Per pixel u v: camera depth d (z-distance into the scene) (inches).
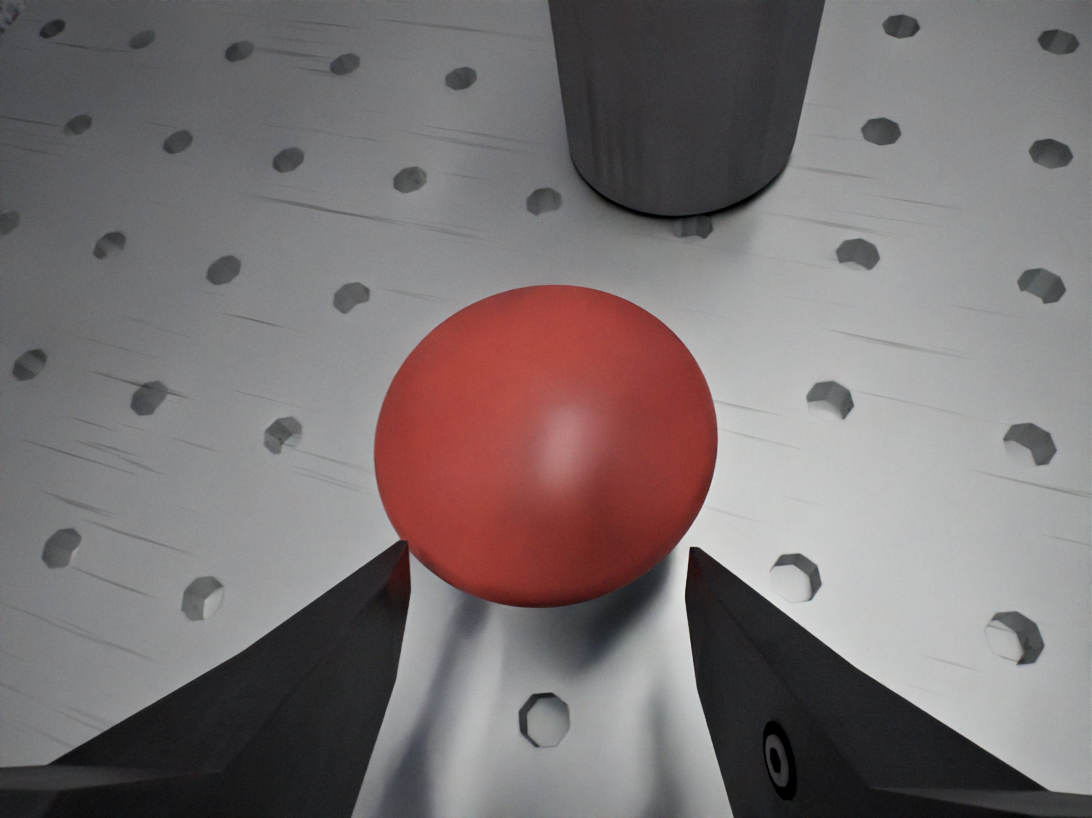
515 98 10.95
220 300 10.06
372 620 4.05
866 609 7.26
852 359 8.42
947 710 6.79
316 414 9.08
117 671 8.02
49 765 2.68
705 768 6.86
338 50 11.97
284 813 3.18
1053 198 8.97
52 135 12.05
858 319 8.63
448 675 7.53
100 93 12.34
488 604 7.79
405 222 10.21
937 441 7.88
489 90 11.10
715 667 4.15
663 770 6.90
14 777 2.20
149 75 12.37
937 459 7.80
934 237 8.96
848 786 2.78
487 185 10.29
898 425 8.02
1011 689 6.79
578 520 5.25
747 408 8.34
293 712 3.19
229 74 12.09
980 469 7.69
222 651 7.96
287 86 11.76
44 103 12.44
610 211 9.80
